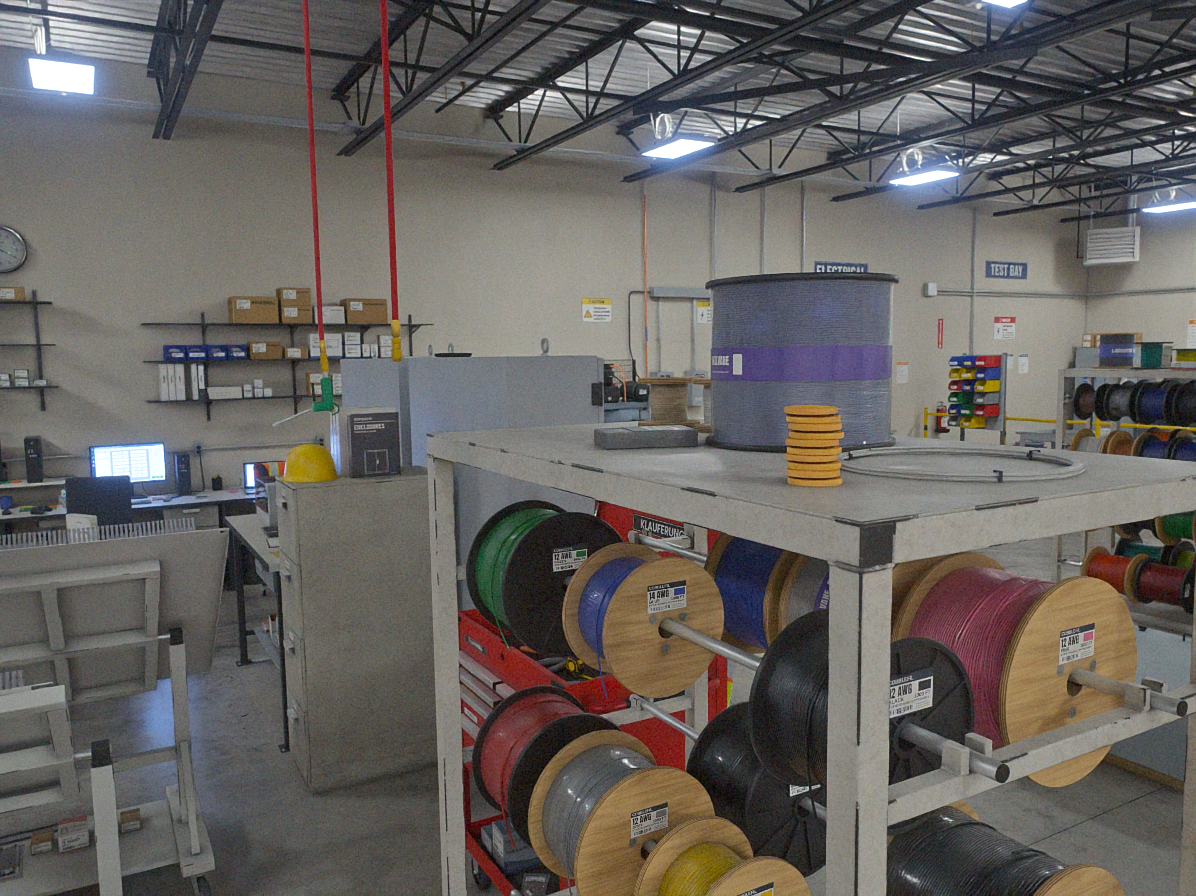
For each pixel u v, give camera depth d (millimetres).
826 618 1083
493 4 6188
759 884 1239
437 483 1760
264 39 6769
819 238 10941
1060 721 1130
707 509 980
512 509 1772
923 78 6036
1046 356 13244
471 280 8824
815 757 980
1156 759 3745
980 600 1173
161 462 7444
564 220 9259
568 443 1529
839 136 10006
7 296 6735
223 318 7760
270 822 3618
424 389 4385
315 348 7855
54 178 7079
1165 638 4476
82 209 7188
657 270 9855
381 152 8298
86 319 7264
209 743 4375
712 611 1420
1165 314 12620
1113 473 1062
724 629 1625
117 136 7264
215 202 7654
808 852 1620
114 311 7356
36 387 6859
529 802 1655
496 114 8661
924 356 11997
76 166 7144
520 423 3570
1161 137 10354
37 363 7126
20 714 1967
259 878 3227
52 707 1990
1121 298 13138
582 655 1461
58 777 2457
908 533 814
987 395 10715
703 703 2126
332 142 8079
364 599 3878
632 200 9630
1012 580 1192
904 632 1224
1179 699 1030
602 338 9591
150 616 3065
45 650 3033
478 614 3115
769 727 1044
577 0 5237
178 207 7520
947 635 1176
